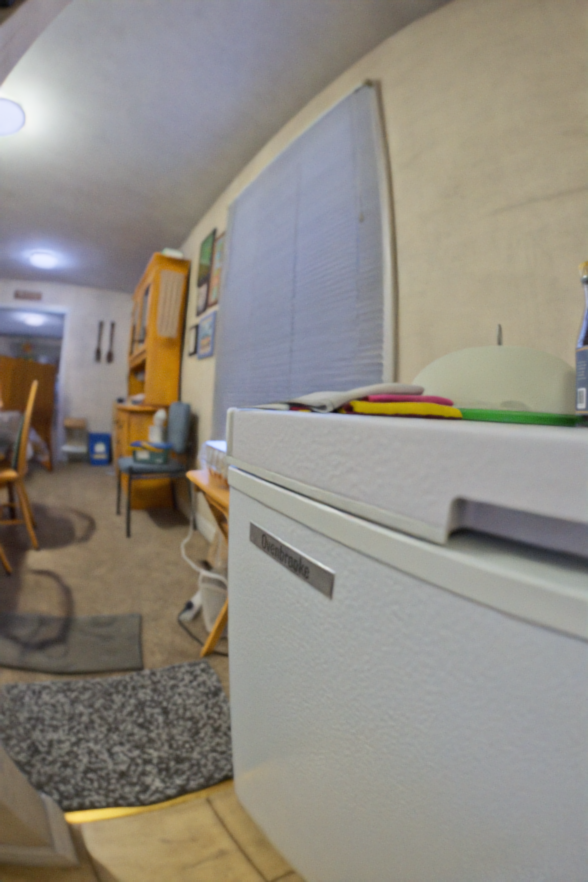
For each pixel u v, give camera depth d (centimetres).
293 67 97.8
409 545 17.3
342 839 16.2
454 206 68.3
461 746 11.5
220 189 203.5
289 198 126.6
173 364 251.2
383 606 18.5
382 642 18.2
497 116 51.7
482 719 11.2
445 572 15.1
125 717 59.8
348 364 96.0
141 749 50.4
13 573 115.7
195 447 224.0
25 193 168.7
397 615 17.5
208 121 134.9
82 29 57.5
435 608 15.4
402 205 82.5
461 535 17.4
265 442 30.8
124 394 437.1
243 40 81.6
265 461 30.7
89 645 85.8
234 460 36.3
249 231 157.8
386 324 87.9
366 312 90.3
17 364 249.2
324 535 23.8
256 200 152.8
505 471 12.9
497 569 12.8
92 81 90.7
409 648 16.4
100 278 366.0
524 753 8.3
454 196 67.8
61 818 21.4
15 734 39.4
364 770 17.0
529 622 10.8
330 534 23.0
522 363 30.9
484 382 32.3
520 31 33.7
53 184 168.2
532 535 13.0
